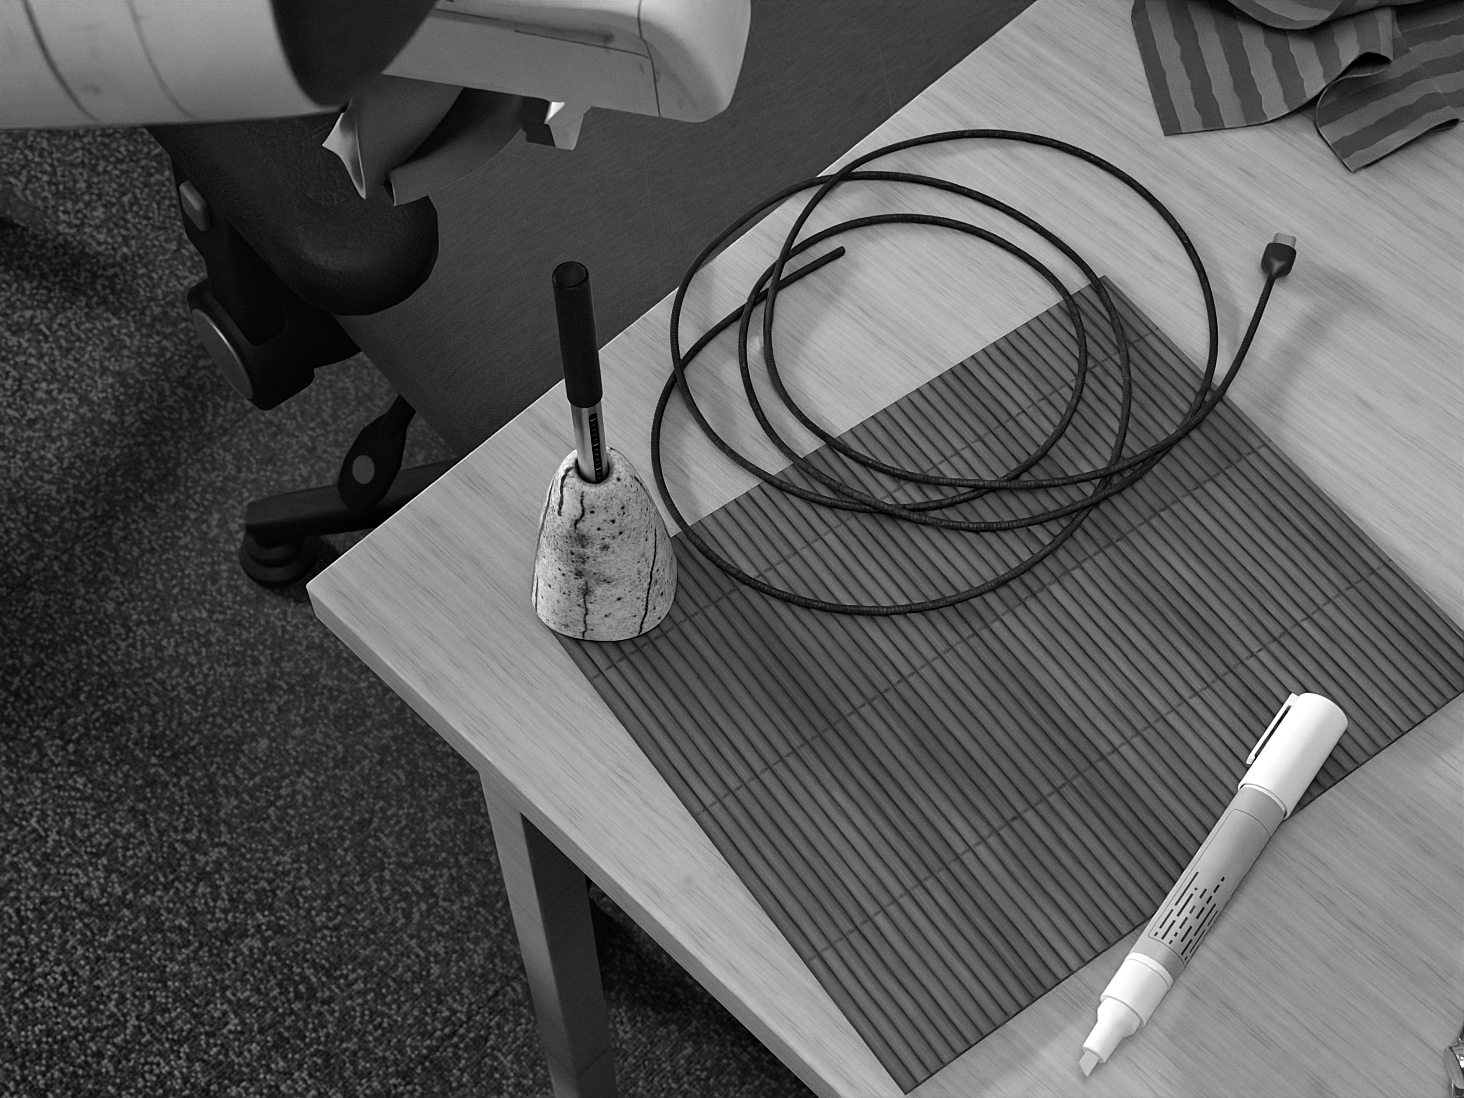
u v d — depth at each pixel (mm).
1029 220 938
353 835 1589
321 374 1796
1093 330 908
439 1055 1505
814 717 818
